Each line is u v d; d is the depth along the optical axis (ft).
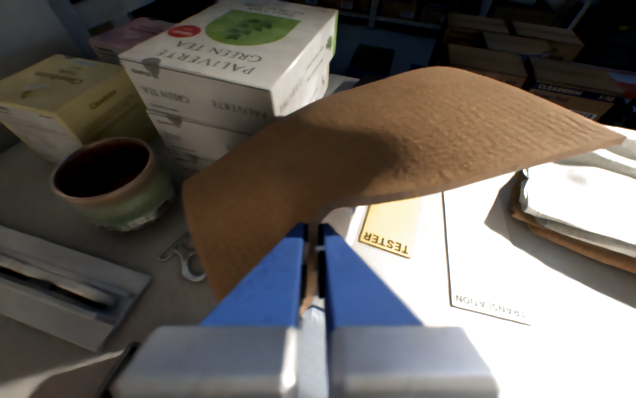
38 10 1.056
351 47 8.720
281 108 0.646
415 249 0.837
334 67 7.777
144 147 0.785
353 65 6.376
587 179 1.000
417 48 8.913
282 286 0.210
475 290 0.758
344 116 0.469
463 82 0.518
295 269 0.238
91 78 0.858
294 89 0.698
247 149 0.515
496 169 0.316
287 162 0.444
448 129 0.392
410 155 0.361
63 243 0.795
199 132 0.751
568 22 8.874
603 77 4.269
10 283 0.622
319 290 0.282
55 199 0.894
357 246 0.834
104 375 0.598
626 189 0.971
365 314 0.180
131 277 0.721
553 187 0.999
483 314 0.721
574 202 0.920
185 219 0.868
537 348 0.674
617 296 0.770
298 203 0.420
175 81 0.631
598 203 0.925
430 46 9.069
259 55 0.661
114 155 0.817
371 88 0.555
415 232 0.877
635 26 7.680
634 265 0.797
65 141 0.839
